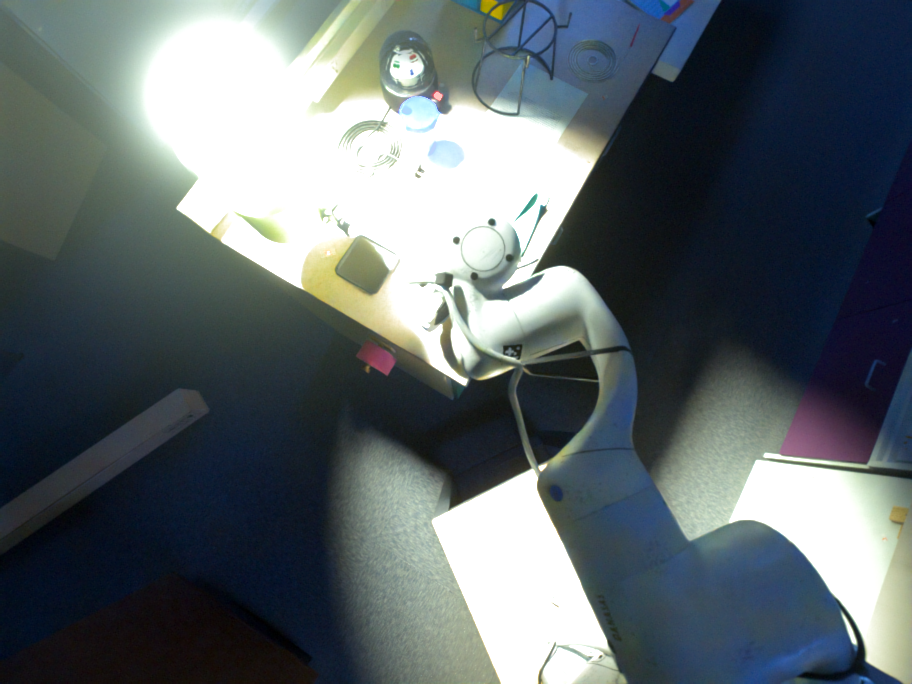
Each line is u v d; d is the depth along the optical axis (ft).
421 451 5.255
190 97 1.512
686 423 5.290
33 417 5.397
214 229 2.701
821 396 4.765
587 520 0.897
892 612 2.912
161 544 5.061
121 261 5.836
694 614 0.785
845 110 6.212
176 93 1.516
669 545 0.852
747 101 6.263
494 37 2.990
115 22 4.648
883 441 3.806
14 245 5.329
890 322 4.430
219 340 5.583
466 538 2.772
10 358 5.417
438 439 5.283
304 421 5.348
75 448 5.309
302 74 2.686
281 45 6.569
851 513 3.714
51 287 5.767
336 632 4.841
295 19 6.671
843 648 0.772
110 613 3.777
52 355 5.566
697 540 0.936
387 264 2.627
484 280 1.135
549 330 1.153
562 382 5.416
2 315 5.690
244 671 4.006
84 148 5.888
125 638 3.632
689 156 6.081
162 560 5.023
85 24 4.426
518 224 2.664
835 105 6.232
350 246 2.624
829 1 6.629
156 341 5.590
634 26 2.997
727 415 5.306
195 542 5.061
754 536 0.872
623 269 5.730
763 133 6.147
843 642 0.770
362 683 4.731
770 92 6.291
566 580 2.305
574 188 2.734
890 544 3.292
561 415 5.328
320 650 4.804
